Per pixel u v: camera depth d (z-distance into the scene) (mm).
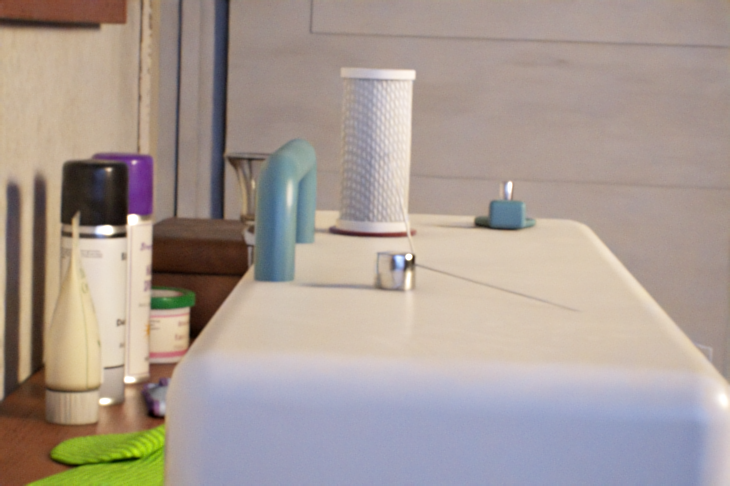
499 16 2888
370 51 2916
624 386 446
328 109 2930
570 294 573
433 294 562
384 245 691
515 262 652
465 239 722
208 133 2997
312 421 446
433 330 492
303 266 620
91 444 1230
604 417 444
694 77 2872
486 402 445
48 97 1550
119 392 1393
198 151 3000
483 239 724
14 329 1450
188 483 450
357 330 488
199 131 2997
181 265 1686
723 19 2856
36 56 1495
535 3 2881
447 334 486
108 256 1374
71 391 1315
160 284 1689
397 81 717
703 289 2895
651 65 2877
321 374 448
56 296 1616
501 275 614
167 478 455
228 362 450
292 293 554
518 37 2888
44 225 1552
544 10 2881
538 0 2881
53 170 1582
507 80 2900
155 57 2074
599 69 2885
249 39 2932
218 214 3008
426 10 2898
